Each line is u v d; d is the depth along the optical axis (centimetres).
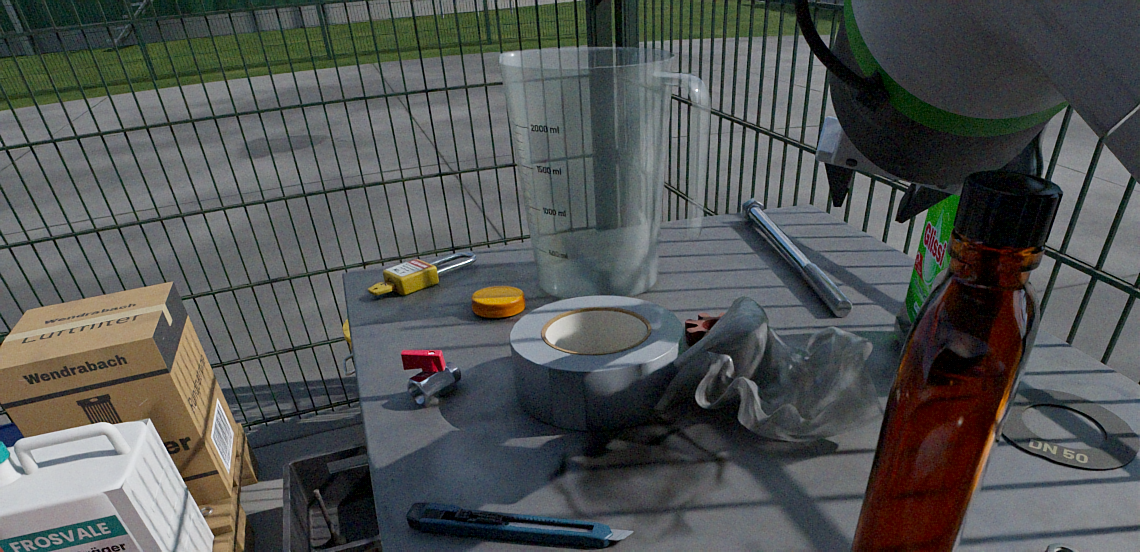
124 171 486.1
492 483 44.7
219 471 156.1
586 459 46.4
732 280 69.2
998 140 25.5
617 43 166.6
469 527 40.4
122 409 138.2
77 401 133.6
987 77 21.0
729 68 781.3
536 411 49.7
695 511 42.4
